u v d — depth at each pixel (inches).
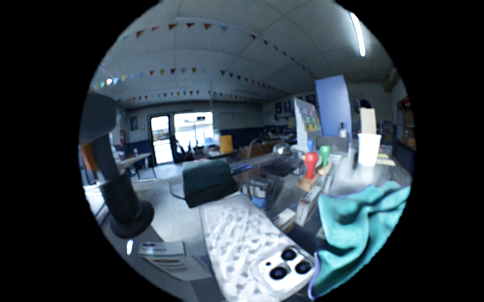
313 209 12.03
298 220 11.06
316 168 7.73
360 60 27.84
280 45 46.53
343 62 43.14
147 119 106.74
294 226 17.68
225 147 58.61
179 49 37.42
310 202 9.84
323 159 7.74
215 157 52.83
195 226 34.17
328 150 7.23
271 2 12.23
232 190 6.37
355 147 15.39
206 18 20.02
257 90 141.00
